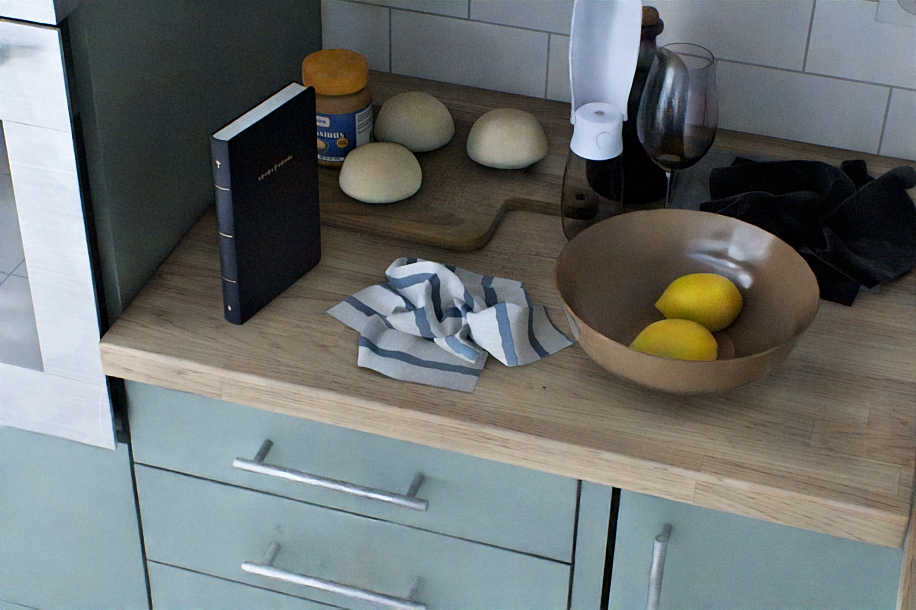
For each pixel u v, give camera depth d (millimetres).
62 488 1774
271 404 1553
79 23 1436
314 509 1673
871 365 1573
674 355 1503
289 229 1618
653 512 1535
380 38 2003
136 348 1570
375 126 1840
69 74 1454
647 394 1530
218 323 1605
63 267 1551
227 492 1698
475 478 1580
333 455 1620
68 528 1810
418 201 1758
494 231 1747
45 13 1387
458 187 1783
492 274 1682
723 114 1922
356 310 1625
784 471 1447
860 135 1885
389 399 1516
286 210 1602
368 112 1789
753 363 1451
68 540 1822
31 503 1804
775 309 1587
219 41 1725
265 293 1620
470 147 1810
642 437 1480
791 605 1551
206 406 1634
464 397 1521
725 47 1872
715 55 1882
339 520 1671
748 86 1892
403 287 1620
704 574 1561
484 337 1558
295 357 1564
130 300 1637
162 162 1646
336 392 1523
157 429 1675
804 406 1521
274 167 1558
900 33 1800
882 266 1696
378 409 1515
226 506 1711
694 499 1462
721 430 1490
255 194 1545
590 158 1655
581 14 1615
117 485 1744
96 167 1525
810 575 1522
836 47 1832
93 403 1647
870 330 1618
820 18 1818
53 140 1465
